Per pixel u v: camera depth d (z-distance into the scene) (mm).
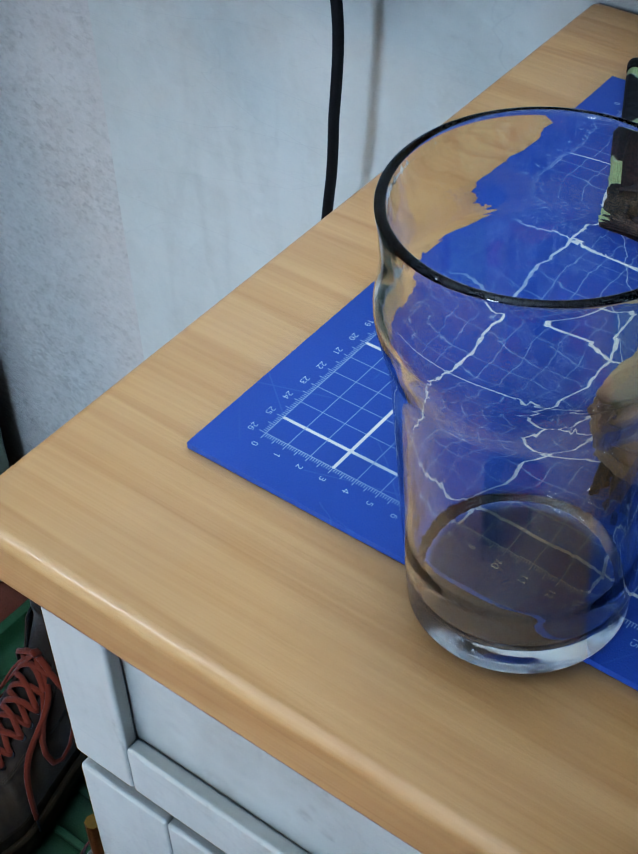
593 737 431
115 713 570
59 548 494
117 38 1015
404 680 449
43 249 1232
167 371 558
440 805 417
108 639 488
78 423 539
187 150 1037
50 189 1174
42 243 1228
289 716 442
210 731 543
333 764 436
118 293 1198
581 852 404
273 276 598
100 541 496
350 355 555
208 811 566
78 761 1311
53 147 1138
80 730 603
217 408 542
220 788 567
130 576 484
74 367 1312
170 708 554
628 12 744
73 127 1107
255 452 519
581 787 419
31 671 1268
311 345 560
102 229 1160
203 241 1085
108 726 582
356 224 621
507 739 432
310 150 957
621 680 444
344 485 506
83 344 1279
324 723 439
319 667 454
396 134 900
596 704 439
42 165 1162
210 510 504
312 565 484
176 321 1168
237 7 924
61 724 1279
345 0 864
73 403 1351
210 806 564
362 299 579
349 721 439
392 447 518
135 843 639
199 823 579
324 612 469
